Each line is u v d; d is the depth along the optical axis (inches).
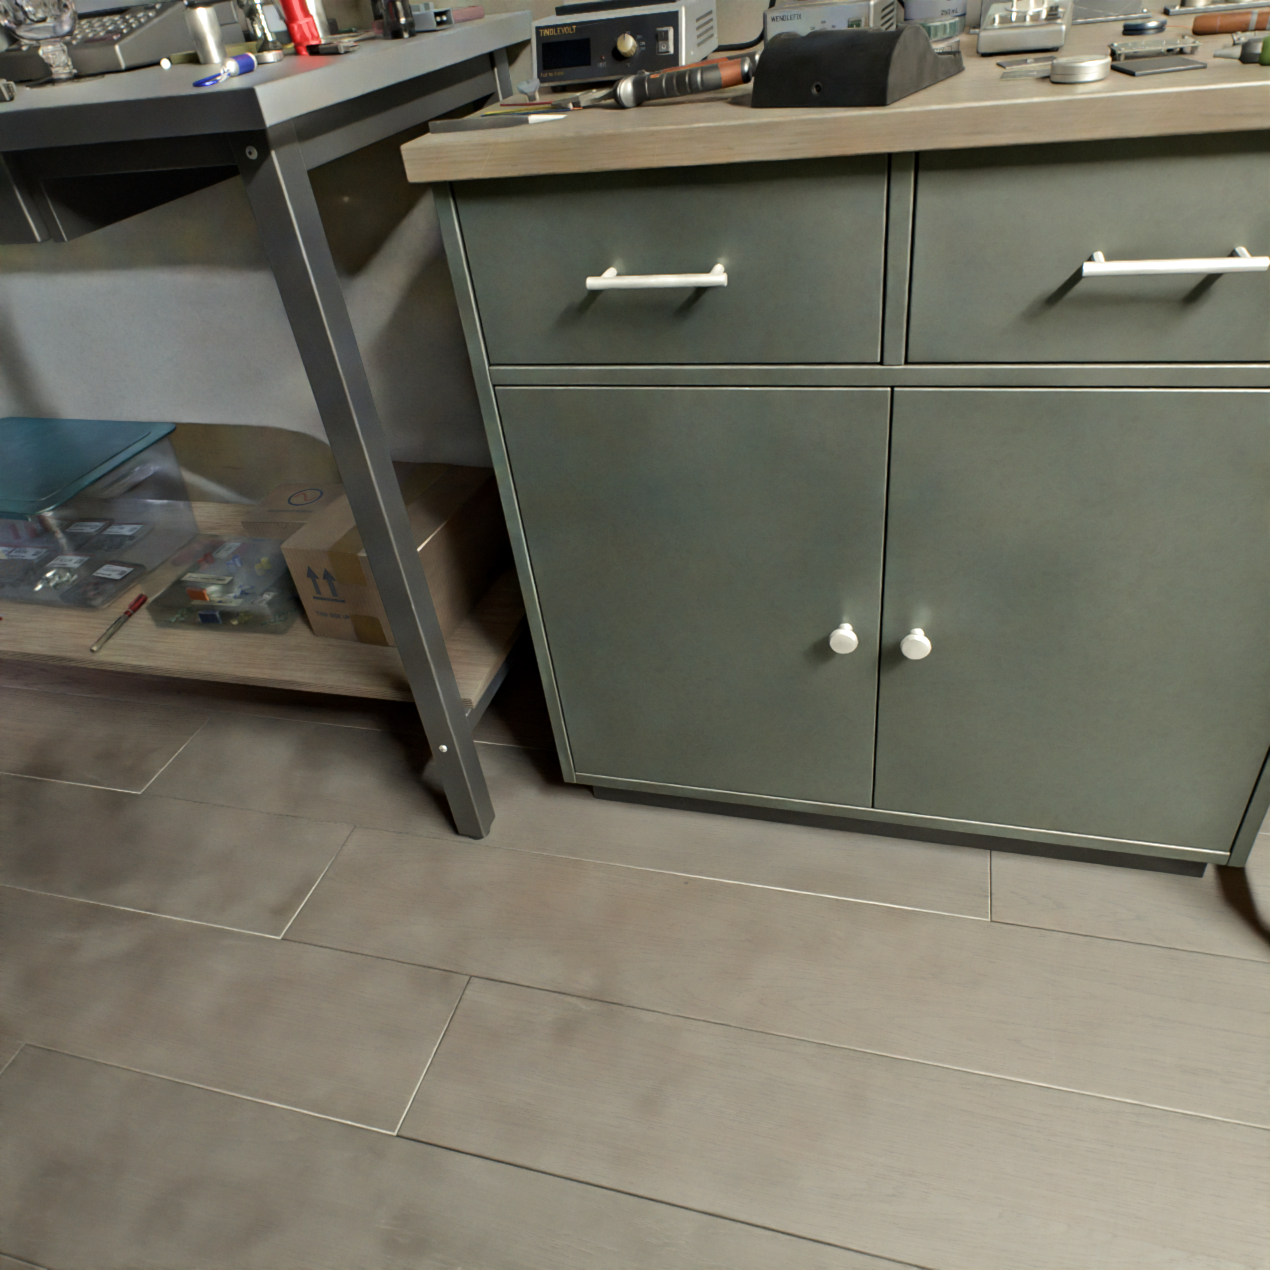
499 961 44.76
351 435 36.89
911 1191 34.87
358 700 61.93
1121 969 41.04
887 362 32.21
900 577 37.09
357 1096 40.13
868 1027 40.17
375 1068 41.06
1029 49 32.44
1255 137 25.94
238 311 60.20
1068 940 42.43
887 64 27.01
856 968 42.45
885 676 40.16
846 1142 36.49
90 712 64.08
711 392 34.57
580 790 53.19
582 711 46.35
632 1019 41.63
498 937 45.86
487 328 35.52
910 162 28.45
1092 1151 35.32
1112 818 41.48
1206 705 36.86
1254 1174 34.12
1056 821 42.44
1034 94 26.38
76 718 63.71
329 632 53.00
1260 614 34.04
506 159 30.78
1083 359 30.55
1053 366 30.87
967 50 34.97
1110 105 25.66
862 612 38.54
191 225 57.44
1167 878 44.44
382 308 57.34
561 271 33.44
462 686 48.51
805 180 29.58
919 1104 37.37
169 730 61.59
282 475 67.40
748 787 46.43
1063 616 36.20
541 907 47.01
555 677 45.69
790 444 34.96
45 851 53.91
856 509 35.83
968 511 34.67
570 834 50.66
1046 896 44.37
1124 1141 35.48
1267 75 24.93
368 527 39.50
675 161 29.45
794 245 30.82
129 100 29.43
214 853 52.36
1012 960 41.94
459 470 55.05
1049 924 43.16
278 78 29.39
